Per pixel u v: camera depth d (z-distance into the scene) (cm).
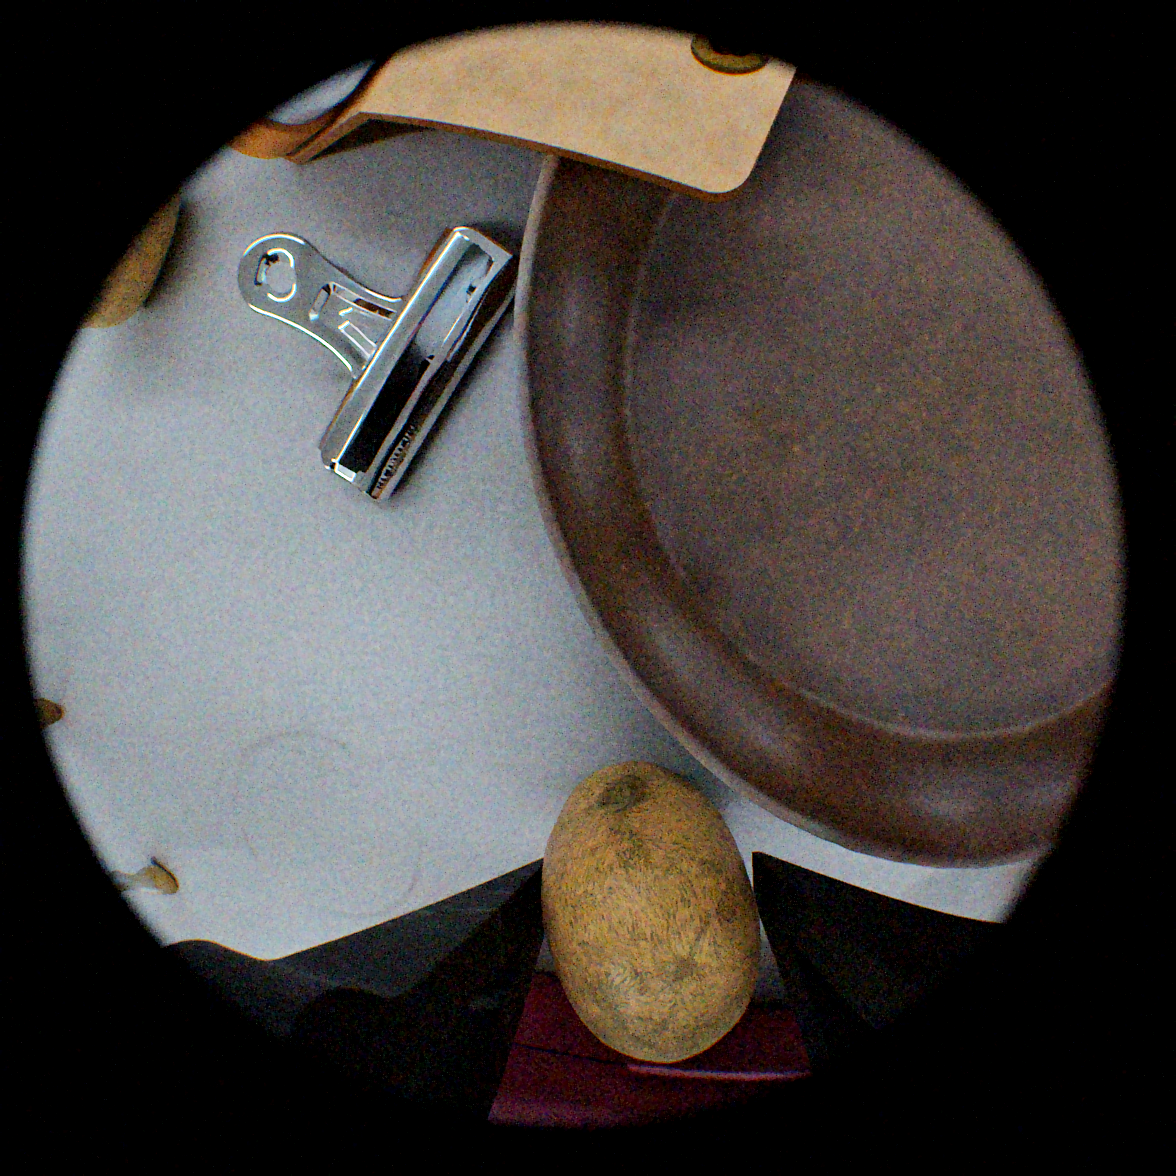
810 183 8.2
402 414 9.5
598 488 8.7
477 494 10.5
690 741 7.8
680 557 9.6
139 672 12.8
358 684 11.6
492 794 11.5
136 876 13.1
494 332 9.9
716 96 6.0
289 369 10.7
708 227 8.6
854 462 8.8
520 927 7.8
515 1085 8.7
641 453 9.4
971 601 8.8
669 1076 8.9
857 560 9.1
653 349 9.1
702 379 9.0
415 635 11.2
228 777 12.8
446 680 11.3
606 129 6.4
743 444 9.1
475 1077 5.6
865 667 9.3
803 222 8.3
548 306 7.6
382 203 9.8
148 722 13.0
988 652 8.9
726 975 6.6
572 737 11.0
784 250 8.5
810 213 8.3
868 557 9.0
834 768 8.7
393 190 9.7
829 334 8.6
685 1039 6.3
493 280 8.9
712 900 6.8
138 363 11.3
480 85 6.6
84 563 12.6
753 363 8.9
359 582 11.2
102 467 12.0
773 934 7.9
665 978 6.3
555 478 7.8
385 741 11.8
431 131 9.4
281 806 12.6
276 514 11.3
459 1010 5.5
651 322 9.0
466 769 11.5
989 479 8.5
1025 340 7.9
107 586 12.5
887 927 5.3
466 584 10.8
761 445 9.1
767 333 8.7
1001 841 7.6
